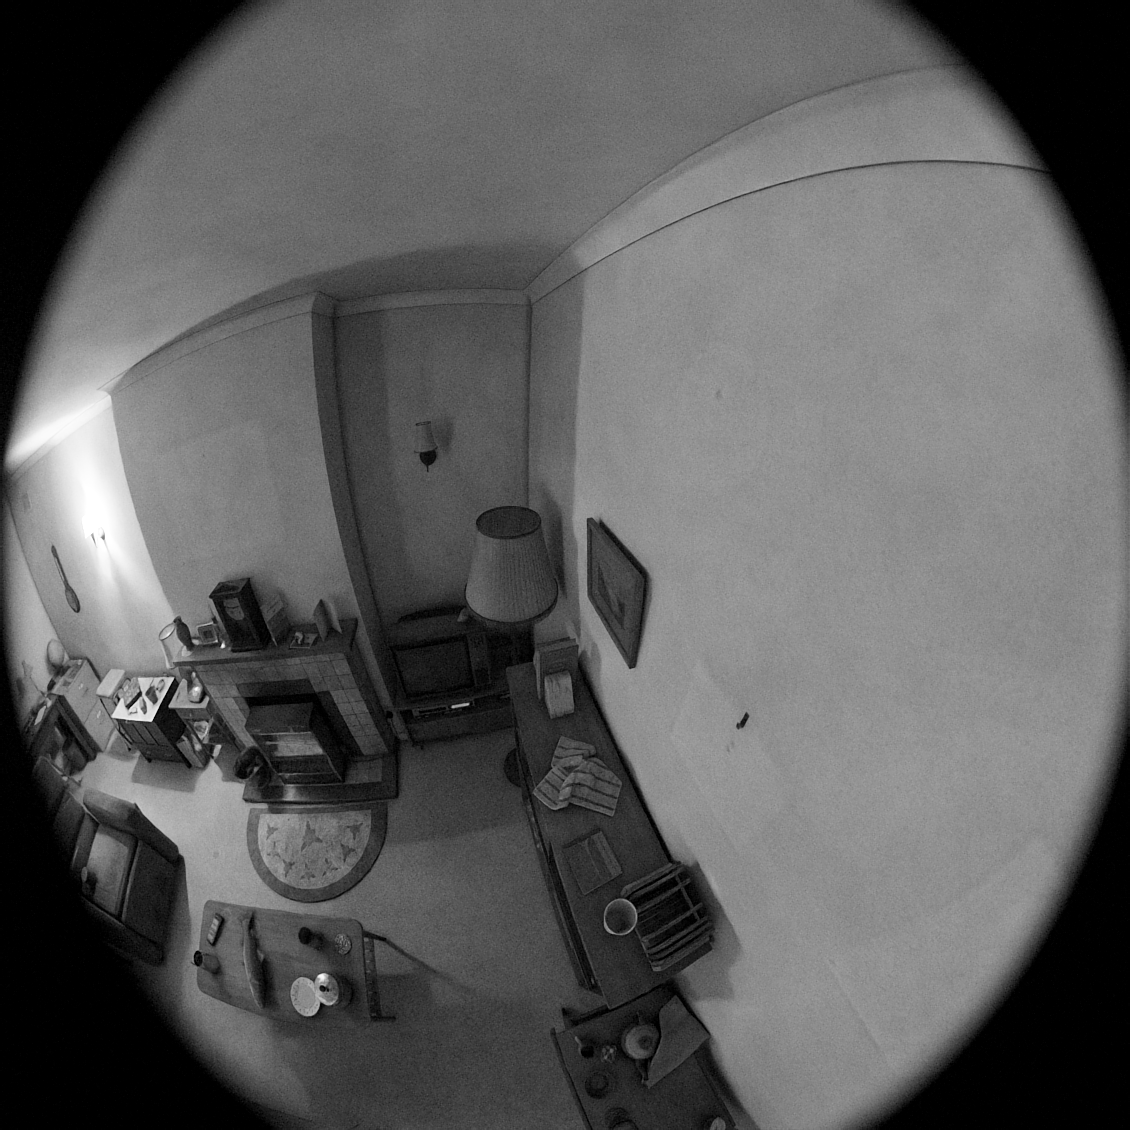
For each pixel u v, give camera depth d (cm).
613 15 10.6
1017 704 9.8
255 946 47.3
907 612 23.2
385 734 184.3
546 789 88.5
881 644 26.3
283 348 94.2
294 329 93.3
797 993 25.6
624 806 85.2
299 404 107.4
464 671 186.3
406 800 171.1
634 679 88.4
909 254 15.2
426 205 50.1
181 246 19.9
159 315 34.4
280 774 142.7
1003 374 10.0
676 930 53.3
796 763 37.7
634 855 72.7
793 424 35.9
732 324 42.3
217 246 28.6
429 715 191.3
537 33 13.0
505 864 149.8
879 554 26.5
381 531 174.7
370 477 160.2
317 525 131.8
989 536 14.0
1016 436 10.0
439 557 195.7
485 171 40.8
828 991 20.2
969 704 15.1
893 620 24.9
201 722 138.6
